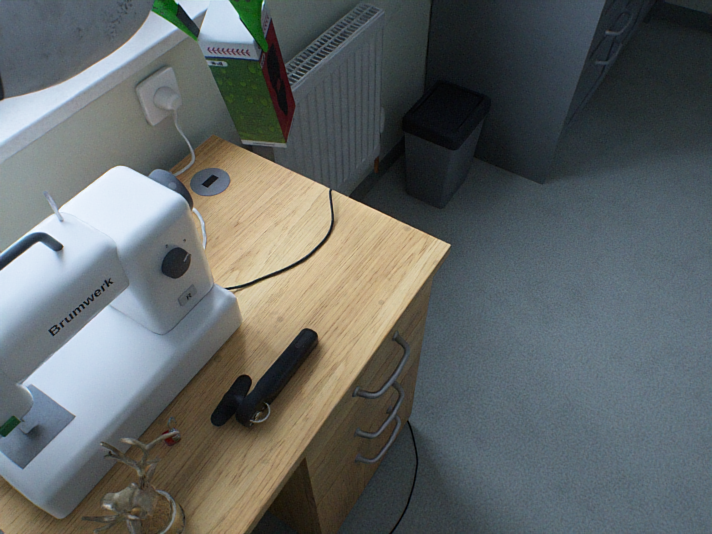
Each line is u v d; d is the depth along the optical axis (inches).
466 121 72.87
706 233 79.73
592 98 97.57
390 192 84.88
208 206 42.79
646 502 58.69
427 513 58.16
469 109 74.34
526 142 81.98
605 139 91.41
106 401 30.01
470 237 79.63
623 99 97.32
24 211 38.01
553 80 73.39
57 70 13.40
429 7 75.88
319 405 33.37
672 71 101.81
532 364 67.98
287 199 43.16
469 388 66.21
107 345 31.98
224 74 26.64
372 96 64.17
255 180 44.38
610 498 58.93
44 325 24.84
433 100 75.50
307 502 44.27
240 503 30.18
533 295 73.81
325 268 39.28
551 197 84.02
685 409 64.56
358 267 39.31
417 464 60.89
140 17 14.92
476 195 84.39
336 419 37.82
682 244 78.61
